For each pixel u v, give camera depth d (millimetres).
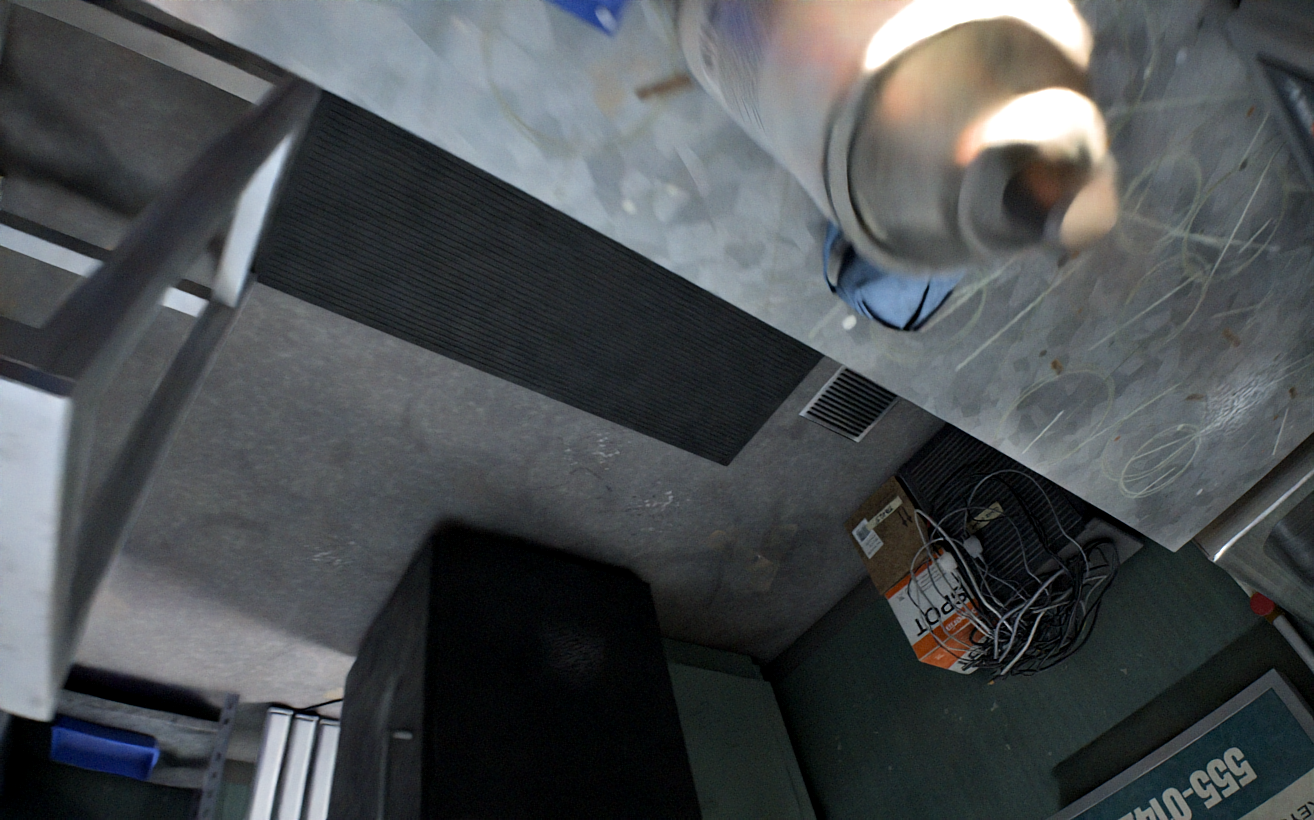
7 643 460
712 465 1615
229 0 227
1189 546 1351
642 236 319
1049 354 422
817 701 2022
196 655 1673
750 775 1768
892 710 1806
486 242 1167
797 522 1811
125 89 899
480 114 272
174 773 1792
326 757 1867
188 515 1395
